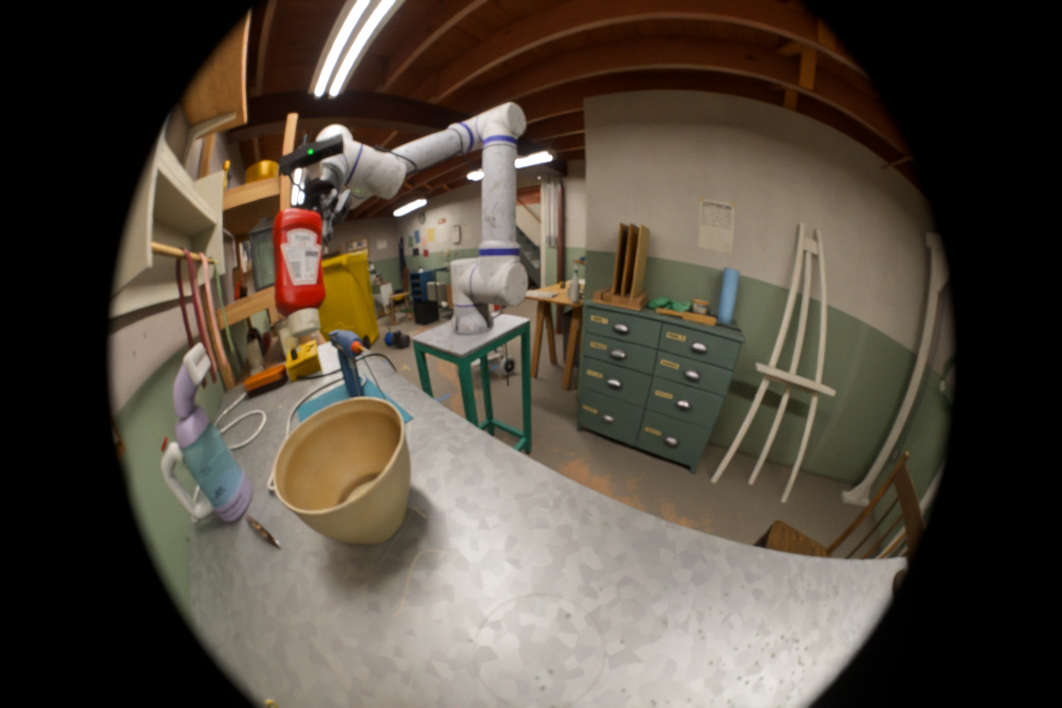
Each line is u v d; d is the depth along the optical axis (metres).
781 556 0.122
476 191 3.569
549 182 2.823
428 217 4.499
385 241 5.239
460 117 1.364
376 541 0.186
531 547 0.210
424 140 0.585
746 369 1.159
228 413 0.299
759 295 0.995
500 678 0.092
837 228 0.489
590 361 1.445
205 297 0.274
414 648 0.103
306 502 0.162
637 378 1.294
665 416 1.250
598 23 0.445
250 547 0.104
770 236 0.841
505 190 0.757
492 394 2.127
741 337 0.878
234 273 0.499
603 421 1.521
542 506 0.256
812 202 0.566
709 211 1.031
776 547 0.379
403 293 4.070
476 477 0.293
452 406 1.960
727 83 0.620
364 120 0.825
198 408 0.101
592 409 1.543
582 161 2.484
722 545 0.171
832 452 0.742
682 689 0.055
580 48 0.784
